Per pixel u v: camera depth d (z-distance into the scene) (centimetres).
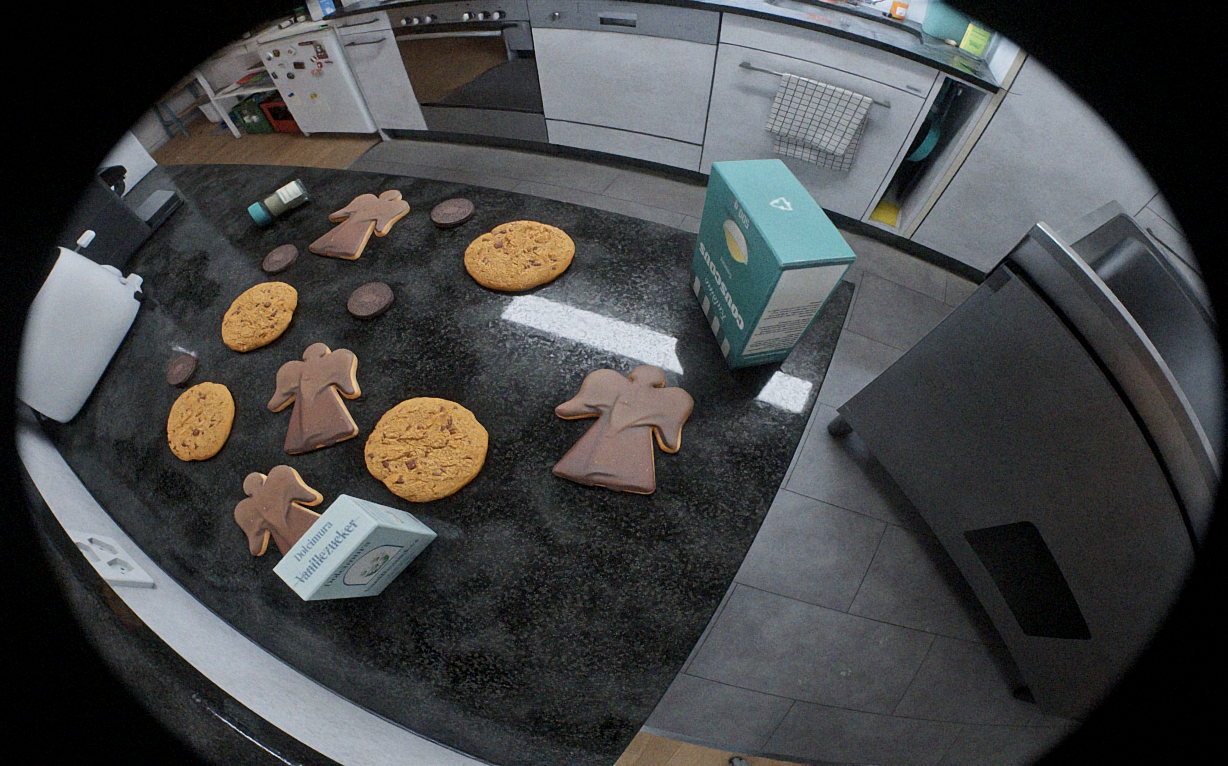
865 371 139.9
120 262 48.4
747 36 92.4
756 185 28.6
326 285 45.9
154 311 46.2
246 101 177.1
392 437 38.1
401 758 25.0
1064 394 55.2
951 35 81.1
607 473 37.5
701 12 87.6
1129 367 43.2
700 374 41.6
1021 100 72.9
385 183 51.8
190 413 38.9
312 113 167.8
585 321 43.6
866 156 121.1
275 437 39.8
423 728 30.4
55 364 34.0
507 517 37.4
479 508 37.6
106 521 34.3
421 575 35.6
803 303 31.5
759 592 117.5
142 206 51.7
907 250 158.1
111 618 15.2
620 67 118.0
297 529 35.7
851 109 102.4
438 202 49.9
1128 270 68.1
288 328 44.1
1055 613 91.5
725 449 39.2
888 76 88.3
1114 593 54.9
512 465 38.9
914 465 101.8
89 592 15.6
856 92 98.8
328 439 38.8
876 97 97.5
